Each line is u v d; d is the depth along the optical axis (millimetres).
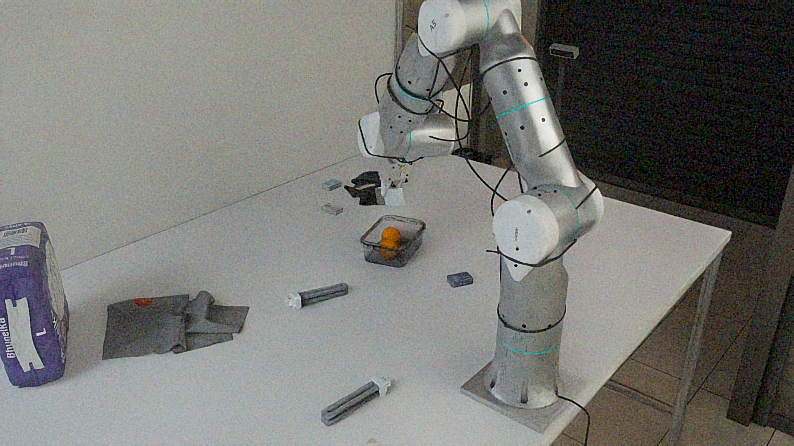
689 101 4238
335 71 2447
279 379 1450
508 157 5179
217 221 2133
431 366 1491
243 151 2227
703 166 4312
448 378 1455
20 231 1448
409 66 1350
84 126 1796
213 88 2071
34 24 1633
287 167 2398
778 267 2340
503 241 1239
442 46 1235
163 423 1330
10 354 1362
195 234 2053
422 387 1428
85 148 1815
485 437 1299
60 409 1364
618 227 2105
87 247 1899
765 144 4034
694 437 2558
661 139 4433
